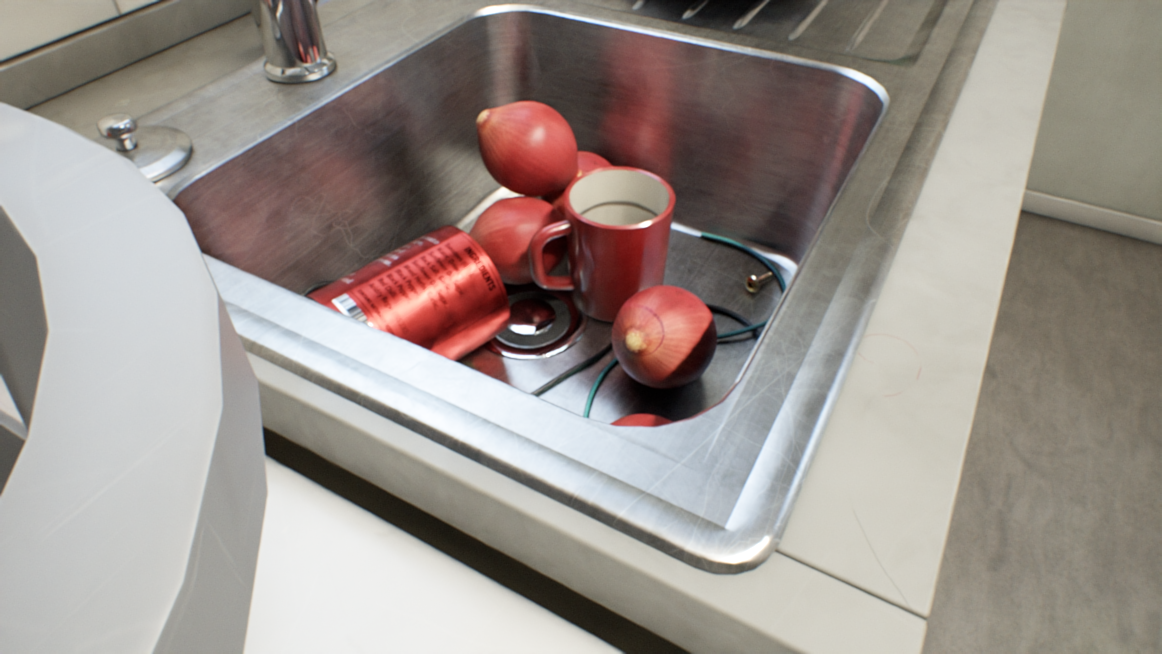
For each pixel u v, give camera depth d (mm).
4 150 113
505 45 625
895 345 319
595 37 595
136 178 106
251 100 489
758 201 604
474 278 487
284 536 311
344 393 300
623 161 648
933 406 294
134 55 536
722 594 238
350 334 325
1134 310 1656
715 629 242
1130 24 1596
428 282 472
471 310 486
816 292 341
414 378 305
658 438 281
